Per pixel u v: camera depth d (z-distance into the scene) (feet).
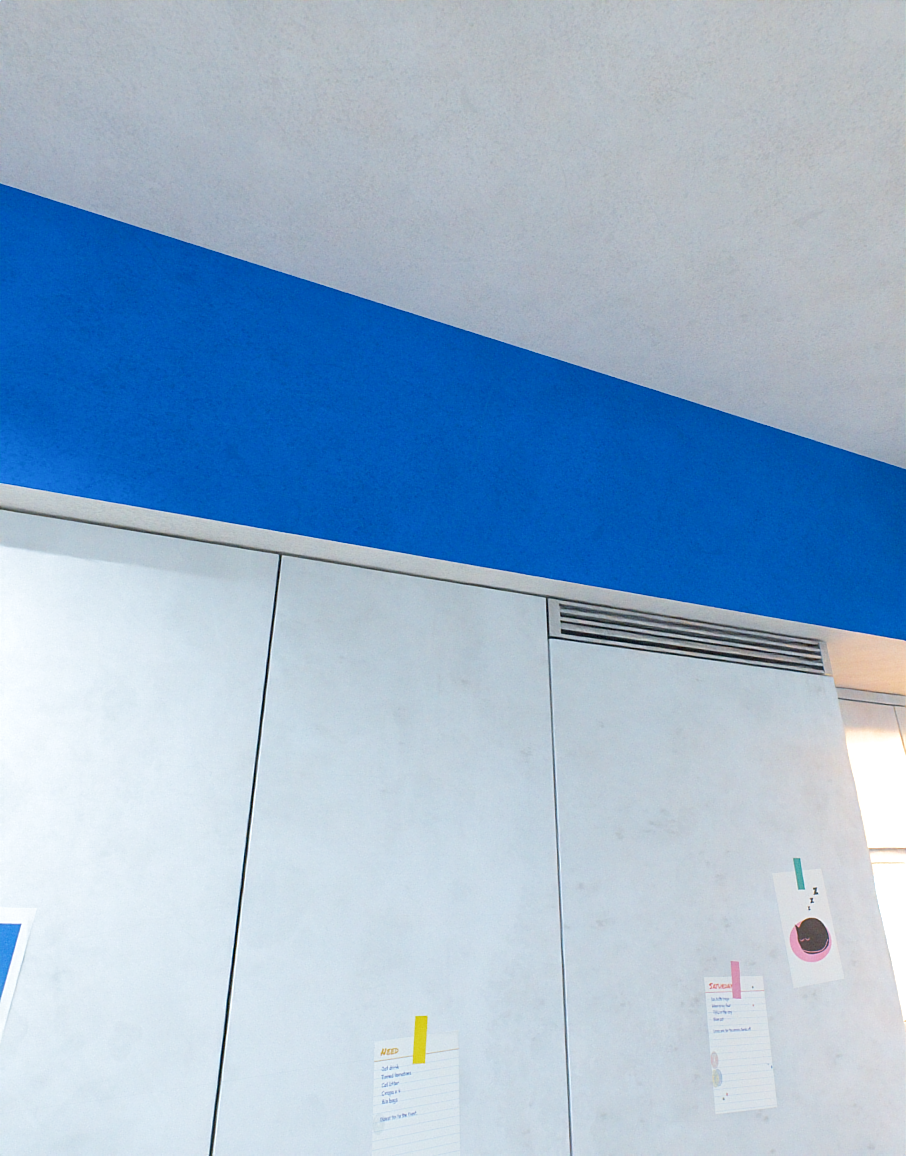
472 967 2.536
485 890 2.655
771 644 3.786
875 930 3.377
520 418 3.322
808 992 3.094
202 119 2.378
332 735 2.622
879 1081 3.084
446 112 2.338
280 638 2.670
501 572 2.990
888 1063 3.137
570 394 3.524
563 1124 2.475
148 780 2.317
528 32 2.096
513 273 3.021
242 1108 2.112
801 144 2.423
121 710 2.357
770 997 3.005
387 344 3.143
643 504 3.463
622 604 3.397
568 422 3.447
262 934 2.296
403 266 2.995
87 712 2.313
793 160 2.482
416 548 2.828
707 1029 2.832
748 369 3.627
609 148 2.452
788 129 2.372
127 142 2.465
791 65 2.172
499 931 2.623
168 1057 2.082
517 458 3.225
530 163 2.514
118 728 2.334
